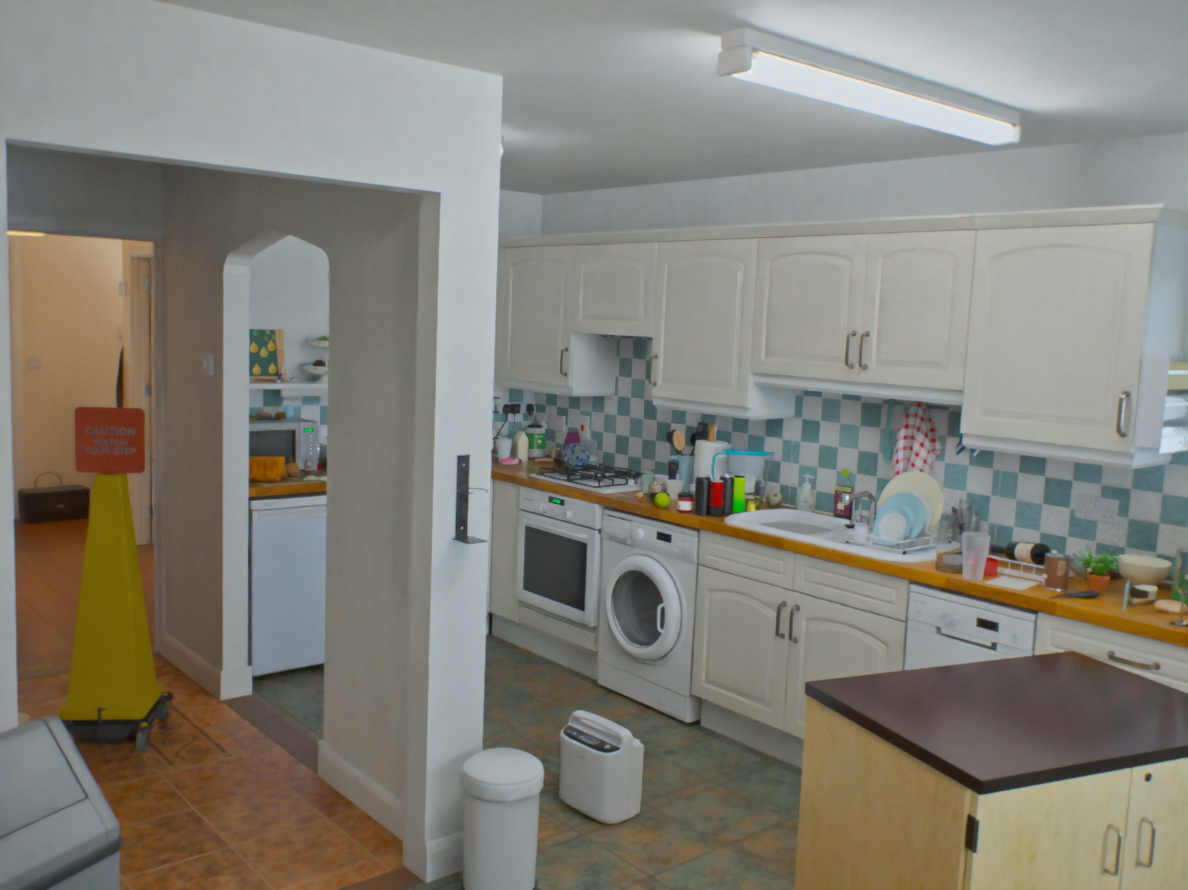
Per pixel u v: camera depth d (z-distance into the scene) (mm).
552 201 6058
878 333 4084
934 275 3888
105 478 4097
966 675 2794
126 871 3237
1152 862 2368
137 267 7315
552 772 4064
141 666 4206
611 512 4885
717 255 4696
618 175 5154
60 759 2174
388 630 3534
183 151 2552
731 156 4423
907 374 3992
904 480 4057
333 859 3357
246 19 2601
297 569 4943
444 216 3035
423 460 3151
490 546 5609
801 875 2730
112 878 2177
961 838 2207
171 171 4871
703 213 5178
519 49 2784
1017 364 3662
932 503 3953
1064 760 2260
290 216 3959
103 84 2422
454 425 3137
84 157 4721
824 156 4324
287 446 5109
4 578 2407
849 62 2737
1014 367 3671
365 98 2838
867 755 2484
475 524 3226
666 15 2419
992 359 3731
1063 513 3882
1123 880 2384
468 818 3123
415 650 3233
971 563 3520
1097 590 3414
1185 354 3551
